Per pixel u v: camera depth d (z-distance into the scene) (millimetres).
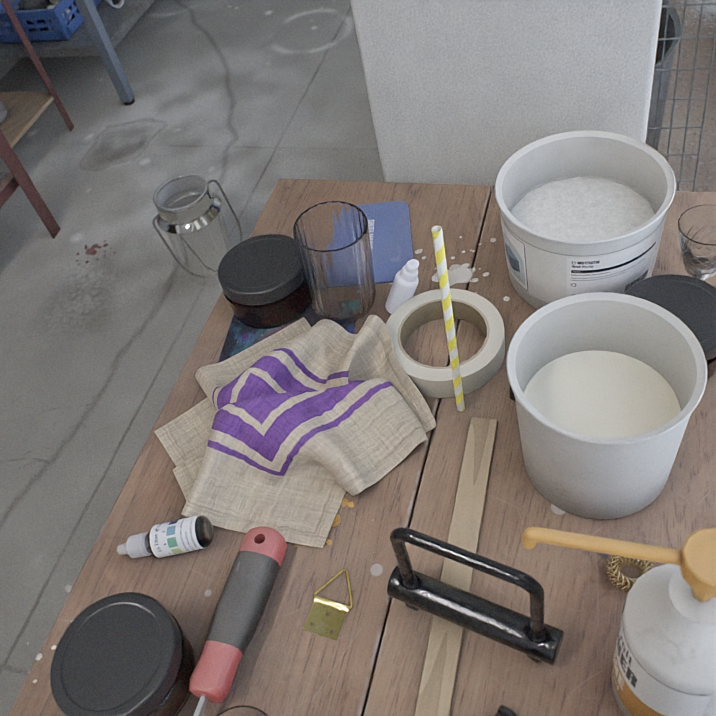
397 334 714
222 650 522
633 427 538
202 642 557
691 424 601
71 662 511
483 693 502
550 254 630
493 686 504
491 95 770
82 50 2488
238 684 533
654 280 635
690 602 374
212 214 1802
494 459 612
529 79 745
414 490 607
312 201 863
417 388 660
